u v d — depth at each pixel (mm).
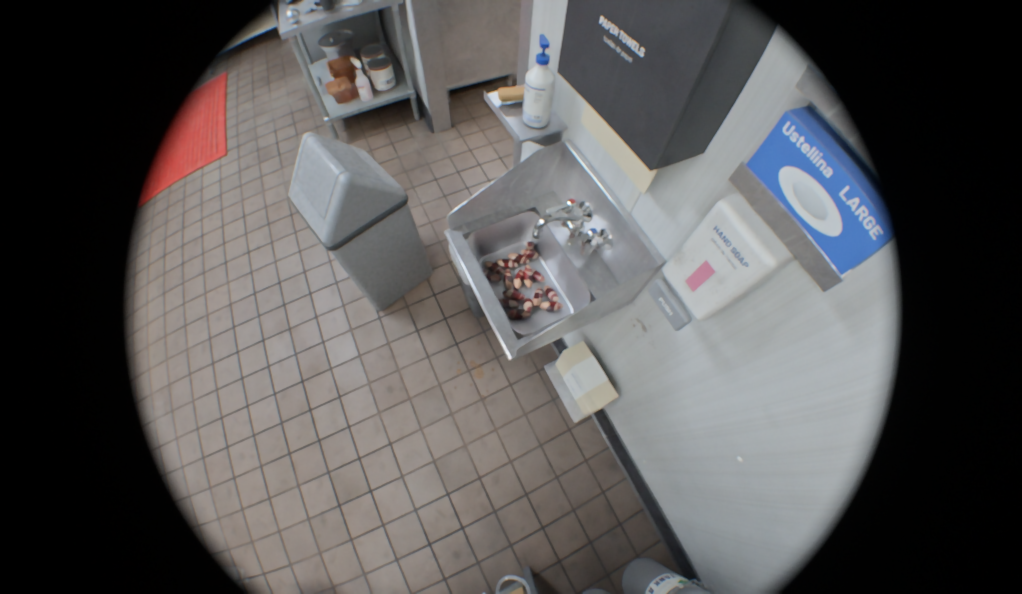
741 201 447
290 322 1751
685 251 547
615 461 1539
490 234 1029
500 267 1060
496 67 2387
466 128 2396
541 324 1017
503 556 1364
